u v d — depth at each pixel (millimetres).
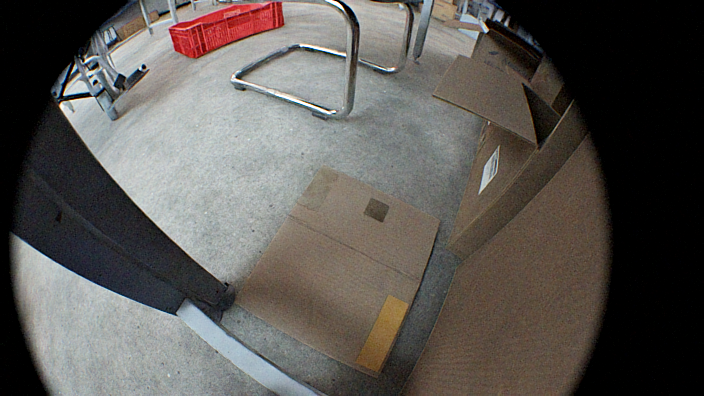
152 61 1019
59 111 65
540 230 195
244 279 483
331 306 455
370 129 645
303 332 437
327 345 428
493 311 239
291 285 471
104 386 366
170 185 578
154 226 209
